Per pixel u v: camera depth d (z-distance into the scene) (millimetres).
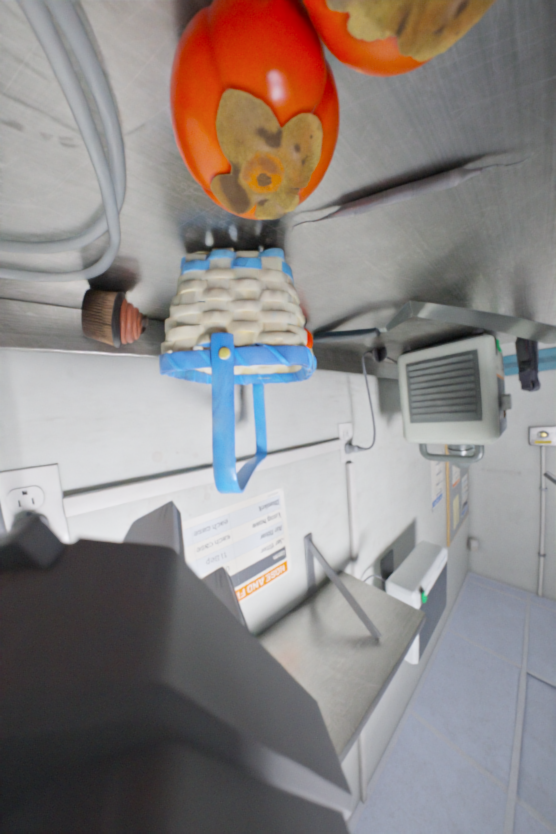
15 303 238
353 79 97
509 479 1589
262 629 470
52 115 98
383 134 122
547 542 1441
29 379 259
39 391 265
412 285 301
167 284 254
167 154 124
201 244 200
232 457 182
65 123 102
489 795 693
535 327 275
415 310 375
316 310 364
